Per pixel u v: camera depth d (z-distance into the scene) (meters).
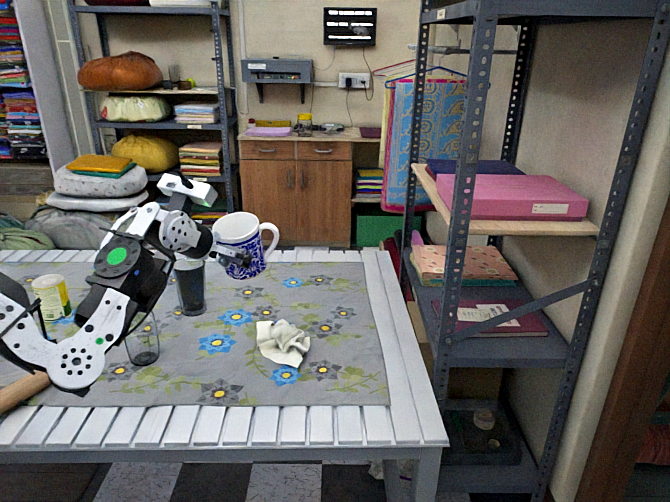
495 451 1.613
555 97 1.493
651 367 1.174
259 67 3.073
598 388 1.264
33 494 1.595
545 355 1.315
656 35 1.027
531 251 1.657
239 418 0.947
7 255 1.625
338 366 1.100
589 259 1.282
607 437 1.281
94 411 0.959
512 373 1.816
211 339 1.191
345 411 0.969
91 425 0.924
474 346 1.349
